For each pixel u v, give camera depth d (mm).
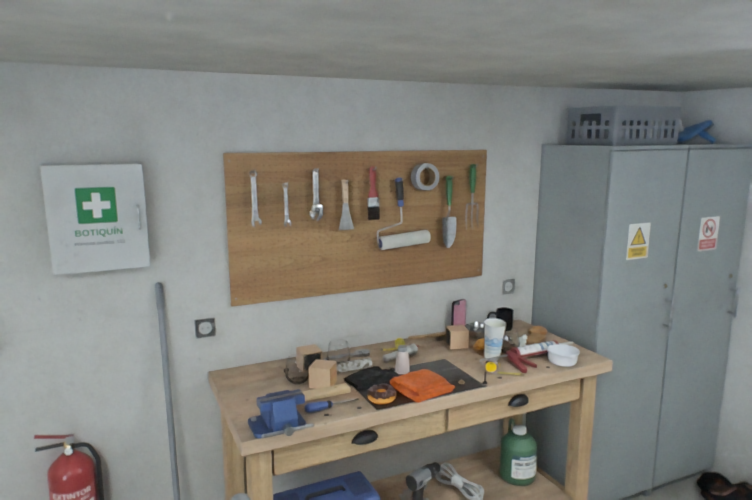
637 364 2757
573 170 2652
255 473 1879
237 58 1722
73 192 1905
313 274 2417
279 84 2235
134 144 2057
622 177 2492
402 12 1054
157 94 2059
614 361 2686
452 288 2761
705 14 1085
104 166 1929
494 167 2735
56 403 2107
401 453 2812
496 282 2868
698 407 3021
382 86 2418
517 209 2839
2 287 1968
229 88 2159
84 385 2136
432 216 2613
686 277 2792
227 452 2307
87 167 1909
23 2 997
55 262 1920
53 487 2023
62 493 2023
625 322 2669
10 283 1975
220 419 2384
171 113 2090
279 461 1920
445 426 2212
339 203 2408
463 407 2214
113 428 2209
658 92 3095
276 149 2276
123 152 2047
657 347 2796
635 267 2629
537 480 2714
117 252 1995
